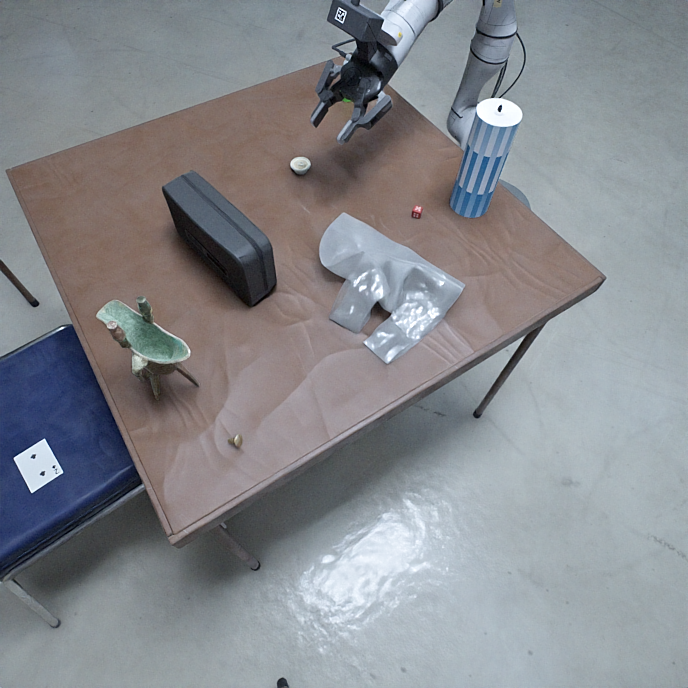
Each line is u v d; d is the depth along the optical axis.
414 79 2.431
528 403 1.560
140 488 0.973
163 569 1.292
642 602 1.281
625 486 1.433
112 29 2.590
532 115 2.308
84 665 1.182
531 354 1.651
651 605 1.278
